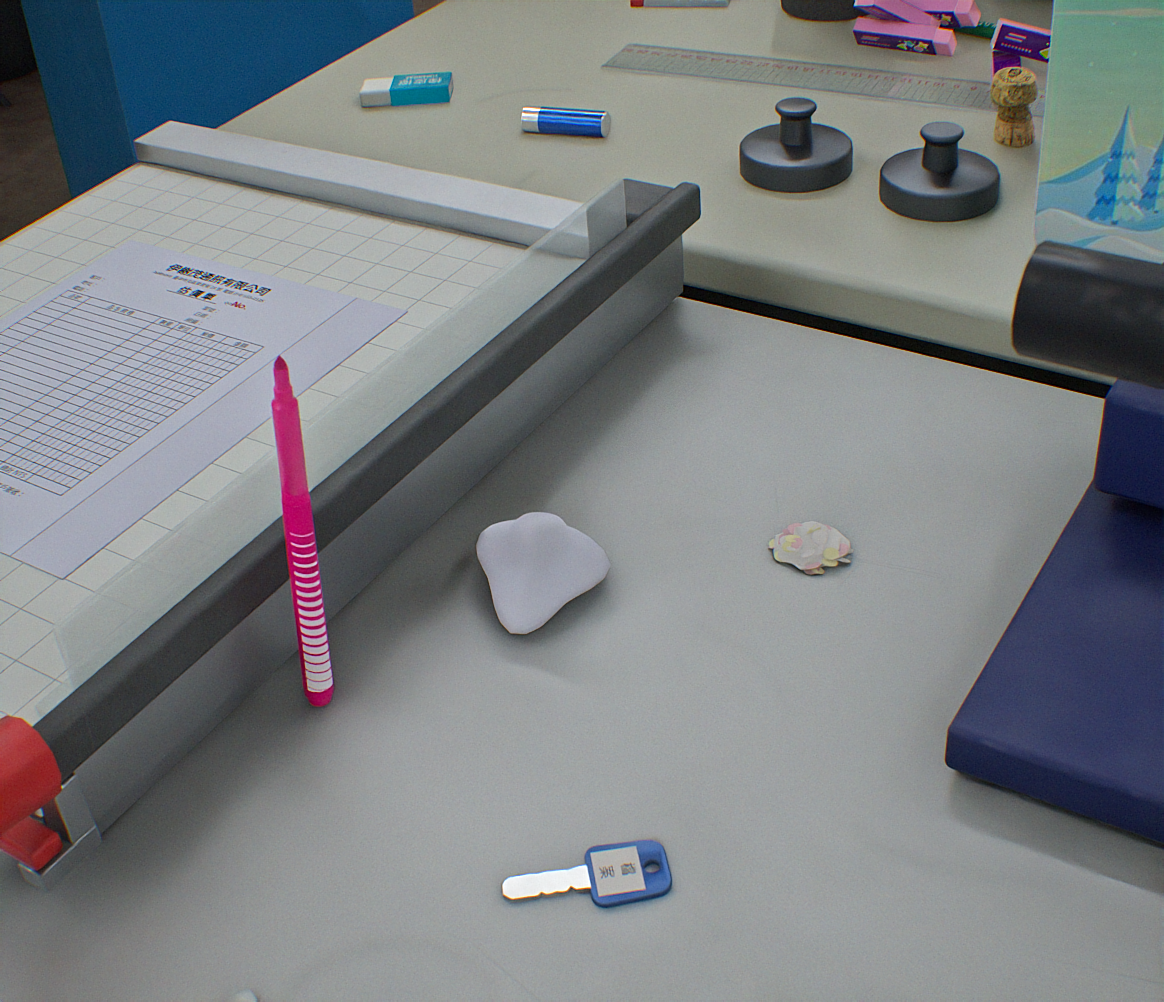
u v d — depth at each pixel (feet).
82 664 1.712
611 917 1.496
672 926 1.482
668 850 1.558
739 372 2.256
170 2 6.320
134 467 2.014
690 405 2.197
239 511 1.920
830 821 1.570
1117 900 1.459
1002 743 1.538
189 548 1.868
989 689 1.599
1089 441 2.054
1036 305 1.096
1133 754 1.509
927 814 1.566
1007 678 1.609
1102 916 1.446
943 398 2.162
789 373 2.244
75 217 2.656
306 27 6.679
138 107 6.470
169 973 1.481
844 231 2.511
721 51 3.187
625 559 1.934
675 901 1.506
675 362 2.292
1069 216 2.311
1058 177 2.278
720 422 2.158
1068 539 1.781
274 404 1.502
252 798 1.659
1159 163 2.236
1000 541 1.903
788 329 2.342
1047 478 1.997
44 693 1.678
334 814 1.632
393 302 2.313
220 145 2.753
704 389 2.228
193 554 1.857
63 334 2.318
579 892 1.524
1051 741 1.533
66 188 9.031
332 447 2.017
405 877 1.556
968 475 2.015
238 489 1.958
